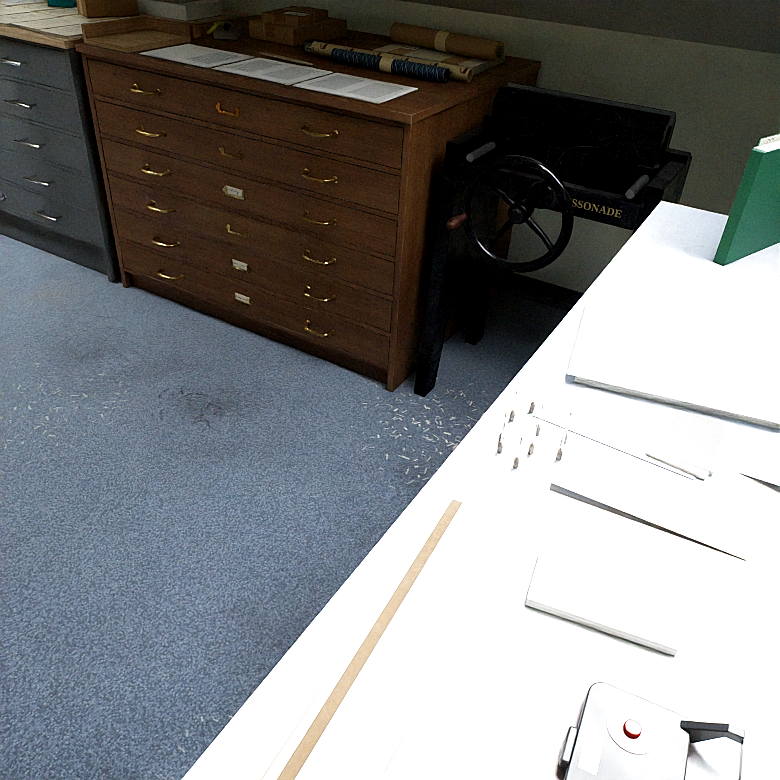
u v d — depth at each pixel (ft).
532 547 2.109
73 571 5.486
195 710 4.632
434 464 6.720
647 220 4.788
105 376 7.592
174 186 7.845
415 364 7.927
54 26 8.046
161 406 7.221
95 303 8.837
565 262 9.161
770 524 2.496
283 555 5.725
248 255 7.764
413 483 6.492
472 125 7.077
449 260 6.876
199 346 8.166
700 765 1.603
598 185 6.609
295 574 5.576
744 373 3.201
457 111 6.678
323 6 9.194
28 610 5.181
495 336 8.698
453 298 7.318
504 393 3.058
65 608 5.211
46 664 4.841
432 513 2.452
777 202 4.267
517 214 5.585
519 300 9.494
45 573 5.457
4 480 6.247
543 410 2.965
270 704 1.851
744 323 3.683
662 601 1.935
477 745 1.612
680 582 2.031
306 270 7.428
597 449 2.783
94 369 7.686
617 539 2.242
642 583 1.982
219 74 6.740
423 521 2.419
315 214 7.009
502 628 1.871
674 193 6.074
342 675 1.791
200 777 1.699
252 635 5.110
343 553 5.775
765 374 3.204
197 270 8.319
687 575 2.054
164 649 4.981
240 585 5.462
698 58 7.324
